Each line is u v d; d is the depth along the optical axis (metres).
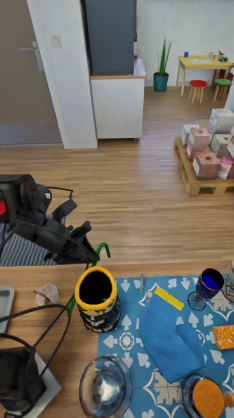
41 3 1.631
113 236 1.722
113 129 2.501
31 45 1.919
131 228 1.775
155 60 3.742
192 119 3.103
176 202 1.973
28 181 0.369
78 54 1.889
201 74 3.927
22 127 2.497
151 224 1.802
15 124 2.468
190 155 2.126
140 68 2.241
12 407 0.354
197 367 0.433
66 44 1.831
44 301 0.518
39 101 2.286
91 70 2.254
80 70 1.983
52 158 2.461
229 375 0.438
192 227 1.777
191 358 0.443
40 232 0.405
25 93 2.221
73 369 0.448
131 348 0.472
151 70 3.857
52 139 2.626
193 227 1.777
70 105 2.219
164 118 3.127
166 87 4.002
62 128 2.399
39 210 0.426
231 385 0.426
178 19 3.333
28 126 2.490
